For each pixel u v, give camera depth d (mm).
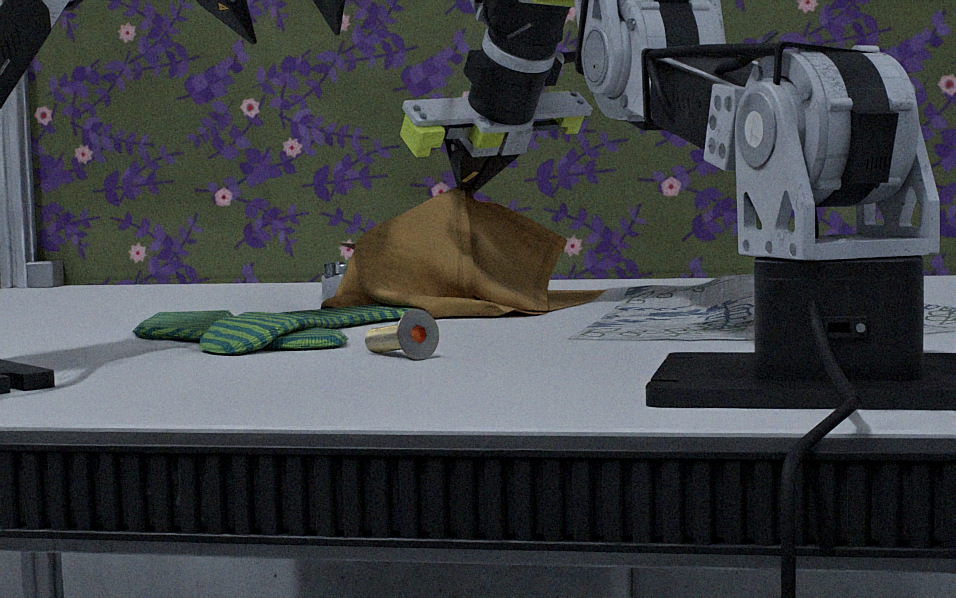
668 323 1014
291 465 622
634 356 857
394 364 848
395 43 1441
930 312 1011
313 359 880
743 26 1380
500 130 1112
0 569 2131
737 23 1381
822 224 1387
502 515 608
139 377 821
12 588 2130
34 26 866
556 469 601
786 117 683
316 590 2035
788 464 563
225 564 2058
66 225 1523
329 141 1463
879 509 581
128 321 1136
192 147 1489
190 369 849
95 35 1495
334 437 638
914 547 579
